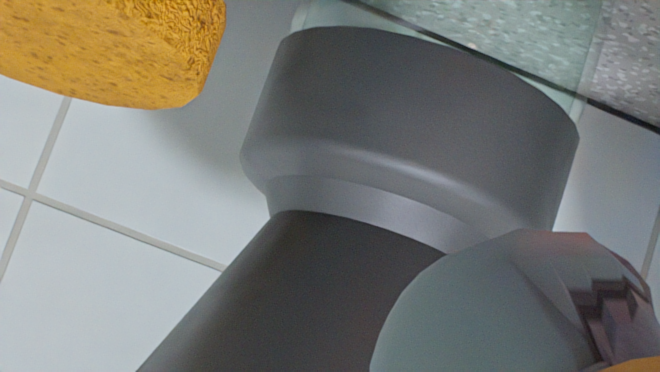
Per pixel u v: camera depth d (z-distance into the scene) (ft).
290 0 1.803
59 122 1.709
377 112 1.195
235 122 1.761
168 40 0.872
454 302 0.264
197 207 1.732
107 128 1.721
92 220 1.699
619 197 1.867
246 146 1.271
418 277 0.281
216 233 1.732
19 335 1.657
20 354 1.654
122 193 1.713
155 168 1.727
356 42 1.222
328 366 1.135
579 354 0.245
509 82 1.215
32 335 1.660
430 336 0.263
